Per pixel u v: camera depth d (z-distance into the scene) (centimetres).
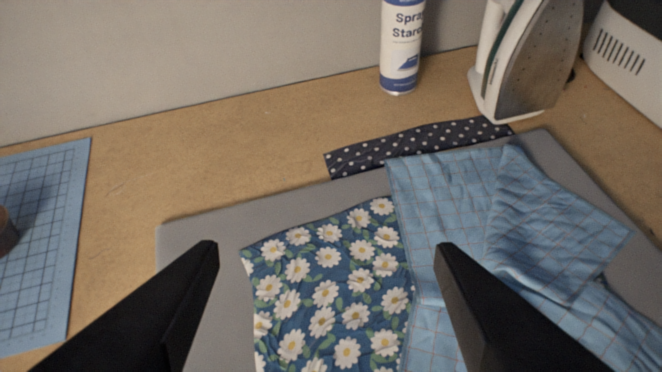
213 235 56.0
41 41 62.9
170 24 66.7
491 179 59.8
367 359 44.3
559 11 54.4
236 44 72.2
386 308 48.0
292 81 80.5
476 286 10.7
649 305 46.7
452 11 79.8
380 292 49.3
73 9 61.2
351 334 46.2
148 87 73.0
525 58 58.4
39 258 55.7
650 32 64.8
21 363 46.8
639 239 52.5
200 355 45.5
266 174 64.5
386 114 72.5
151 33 66.8
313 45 76.5
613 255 51.1
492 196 57.8
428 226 55.0
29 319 50.0
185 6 65.5
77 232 58.3
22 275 54.1
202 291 11.3
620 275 49.4
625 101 72.0
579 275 48.9
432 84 77.5
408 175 61.3
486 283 10.9
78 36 64.0
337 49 78.5
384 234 54.7
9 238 55.8
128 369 7.9
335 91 77.5
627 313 45.8
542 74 61.6
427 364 43.6
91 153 69.5
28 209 61.5
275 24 71.7
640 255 51.0
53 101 69.8
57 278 53.6
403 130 69.5
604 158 63.4
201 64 72.9
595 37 75.1
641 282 48.6
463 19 81.7
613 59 71.6
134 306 9.7
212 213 58.5
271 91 78.4
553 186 58.5
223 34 70.3
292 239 54.8
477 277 11.1
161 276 10.9
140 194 62.9
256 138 70.0
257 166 65.7
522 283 47.1
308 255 53.1
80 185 64.3
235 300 49.6
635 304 46.9
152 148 69.6
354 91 77.2
